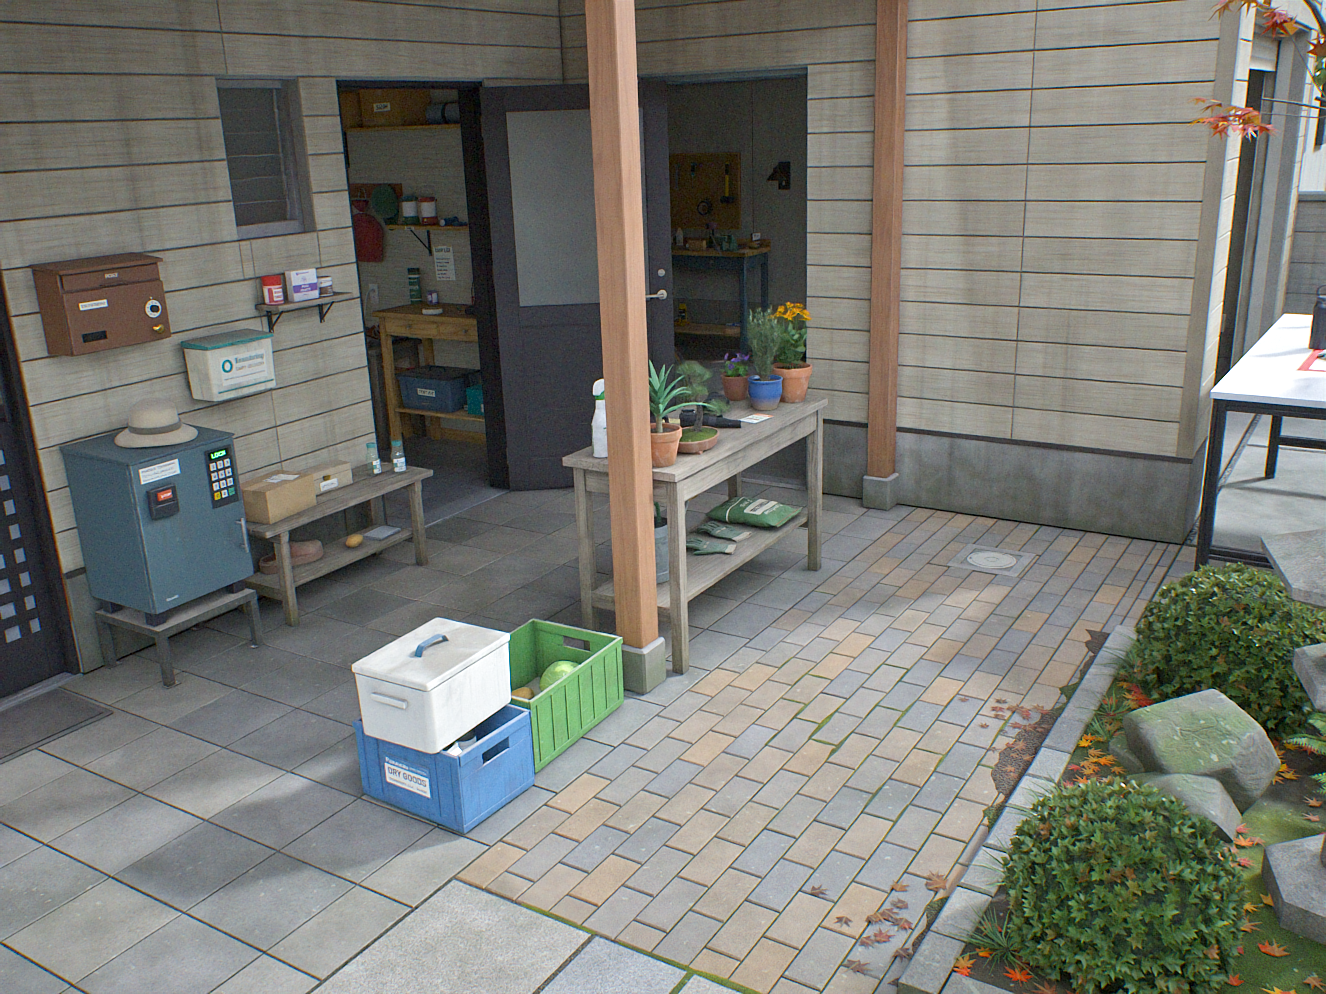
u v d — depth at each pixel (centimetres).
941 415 556.7
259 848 320.5
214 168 446.3
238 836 326.4
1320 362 471.6
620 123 343.4
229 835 327.0
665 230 589.0
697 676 410.0
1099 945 240.7
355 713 392.9
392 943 281.4
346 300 511.4
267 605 485.6
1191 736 321.0
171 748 374.8
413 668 317.3
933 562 505.7
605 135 346.8
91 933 288.8
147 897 301.7
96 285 397.0
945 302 540.7
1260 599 356.4
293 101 478.6
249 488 454.0
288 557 456.7
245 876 308.8
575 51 607.4
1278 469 613.9
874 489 572.2
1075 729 357.2
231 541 429.0
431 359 718.5
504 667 337.3
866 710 382.6
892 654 421.3
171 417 412.3
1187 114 467.1
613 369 368.8
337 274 504.4
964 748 357.7
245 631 460.9
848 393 579.1
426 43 530.1
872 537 537.6
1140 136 478.3
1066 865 249.6
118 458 394.6
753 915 286.4
